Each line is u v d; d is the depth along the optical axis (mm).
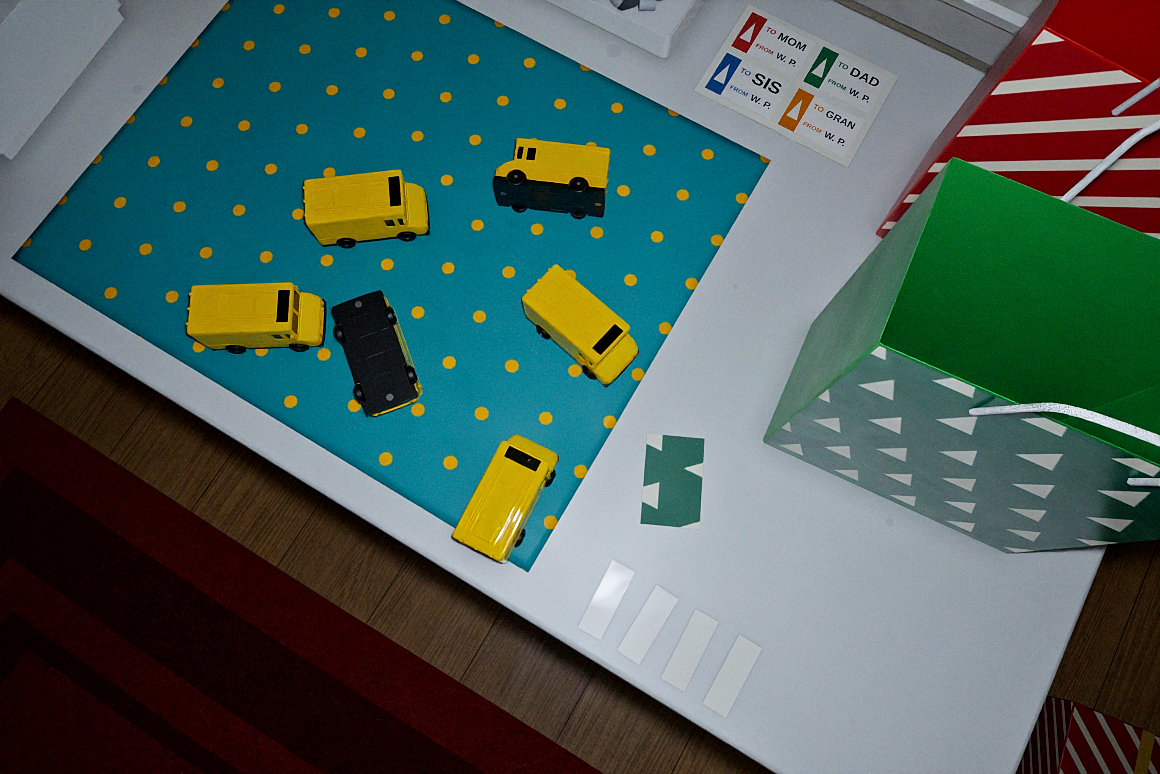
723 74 693
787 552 588
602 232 654
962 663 568
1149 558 1315
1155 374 487
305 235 651
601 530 591
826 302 640
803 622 575
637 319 634
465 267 645
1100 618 1289
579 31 705
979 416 390
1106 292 436
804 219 659
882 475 549
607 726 1241
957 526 580
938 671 566
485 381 620
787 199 664
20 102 647
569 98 687
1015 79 451
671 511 595
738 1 715
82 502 1319
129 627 1268
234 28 703
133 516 1314
